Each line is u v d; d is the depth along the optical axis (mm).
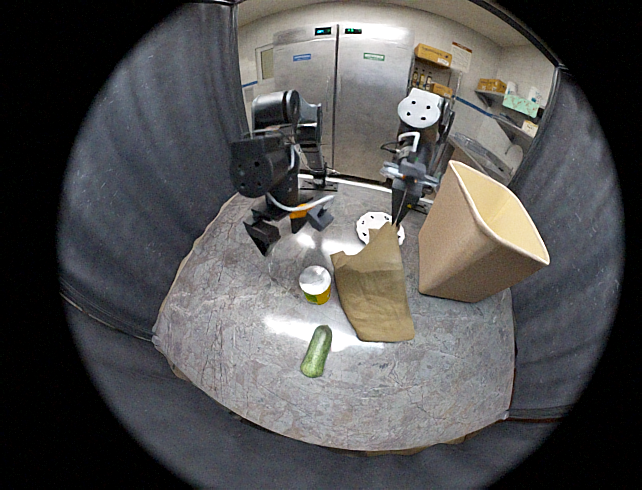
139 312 222
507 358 278
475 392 239
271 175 154
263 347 347
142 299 252
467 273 288
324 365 336
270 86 1587
